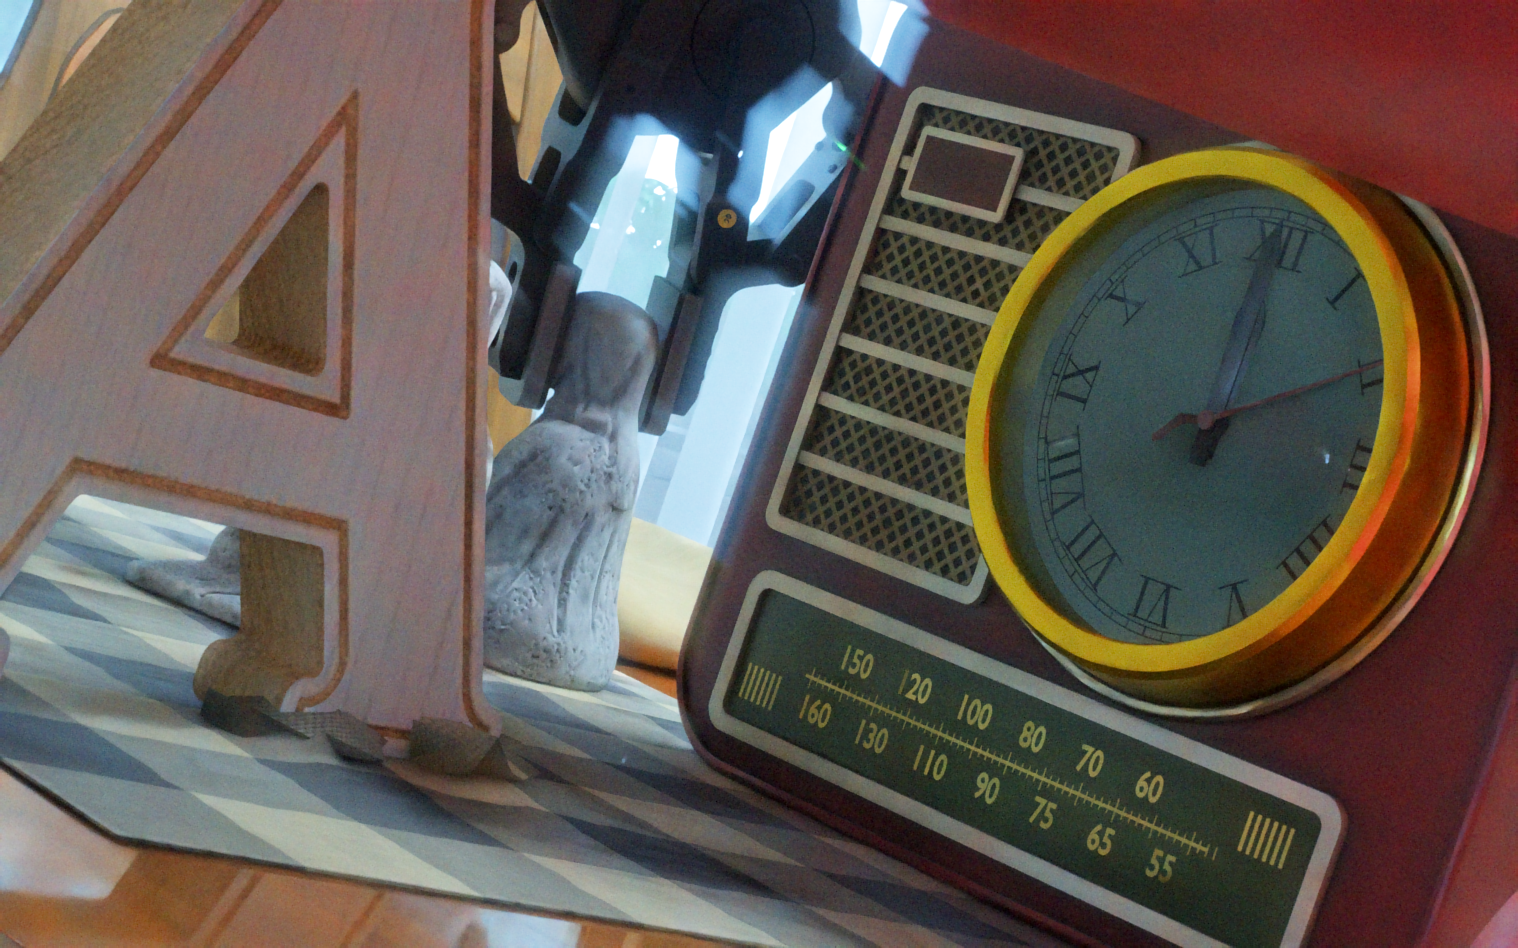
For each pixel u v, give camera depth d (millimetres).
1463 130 321
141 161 483
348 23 506
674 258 786
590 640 765
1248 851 600
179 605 675
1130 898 617
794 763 683
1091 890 621
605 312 766
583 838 554
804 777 684
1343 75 316
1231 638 592
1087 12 317
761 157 763
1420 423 577
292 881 440
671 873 550
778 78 757
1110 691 629
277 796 495
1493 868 577
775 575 699
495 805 555
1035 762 640
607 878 523
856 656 680
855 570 687
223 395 509
